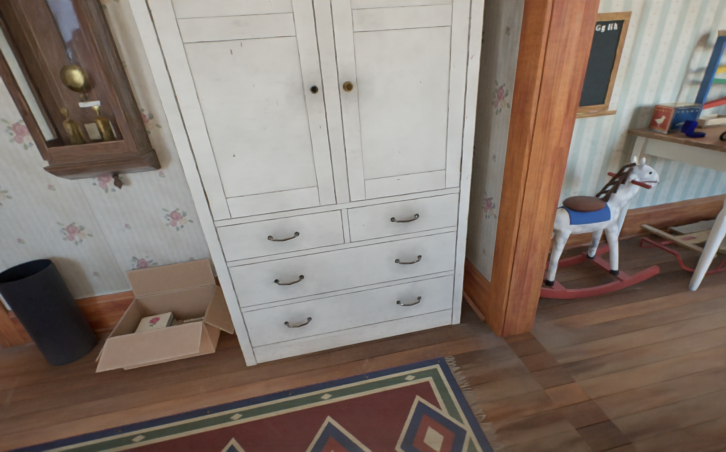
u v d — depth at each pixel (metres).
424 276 1.487
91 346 1.667
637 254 2.086
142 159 1.353
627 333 1.524
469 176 1.312
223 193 1.155
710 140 1.591
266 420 1.263
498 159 1.368
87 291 1.706
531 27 1.045
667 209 2.229
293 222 1.254
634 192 1.652
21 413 1.372
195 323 1.502
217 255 1.247
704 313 1.601
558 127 1.144
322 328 1.502
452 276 1.521
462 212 1.378
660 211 2.229
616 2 1.605
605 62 1.711
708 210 2.314
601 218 1.642
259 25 0.968
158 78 0.973
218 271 1.276
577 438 1.130
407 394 1.319
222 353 1.590
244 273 1.306
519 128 1.176
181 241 1.690
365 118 1.147
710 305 1.645
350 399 1.317
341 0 0.981
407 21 1.039
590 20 1.010
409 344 1.557
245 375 1.465
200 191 1.134
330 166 1.189
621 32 1.653
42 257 1.590
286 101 1.075
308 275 1.367
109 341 1.443
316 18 0.988
